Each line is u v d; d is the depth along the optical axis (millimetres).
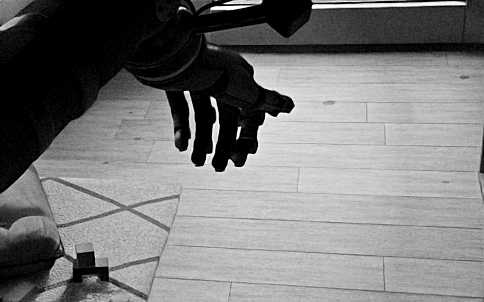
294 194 2637
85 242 2501
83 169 2861
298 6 668
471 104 2998
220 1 688
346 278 2295
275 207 2589
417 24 3364
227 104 866
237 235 2489
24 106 601
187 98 3218
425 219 2481
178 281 2339
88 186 2749
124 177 2799
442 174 2661
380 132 2897
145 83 760
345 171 2719
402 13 3358
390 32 3395
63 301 2292
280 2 670
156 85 756
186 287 2316
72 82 627
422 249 2370
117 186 2736
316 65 3351
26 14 638
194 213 2598
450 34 3356
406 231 2442
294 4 668
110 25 645
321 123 2980
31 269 2352
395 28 3385
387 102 3063
